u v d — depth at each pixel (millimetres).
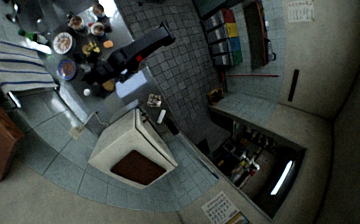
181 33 1250
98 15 259
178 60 1443
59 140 230
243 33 1100
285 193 484
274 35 736
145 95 662
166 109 795
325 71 383
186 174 1110
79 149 323
